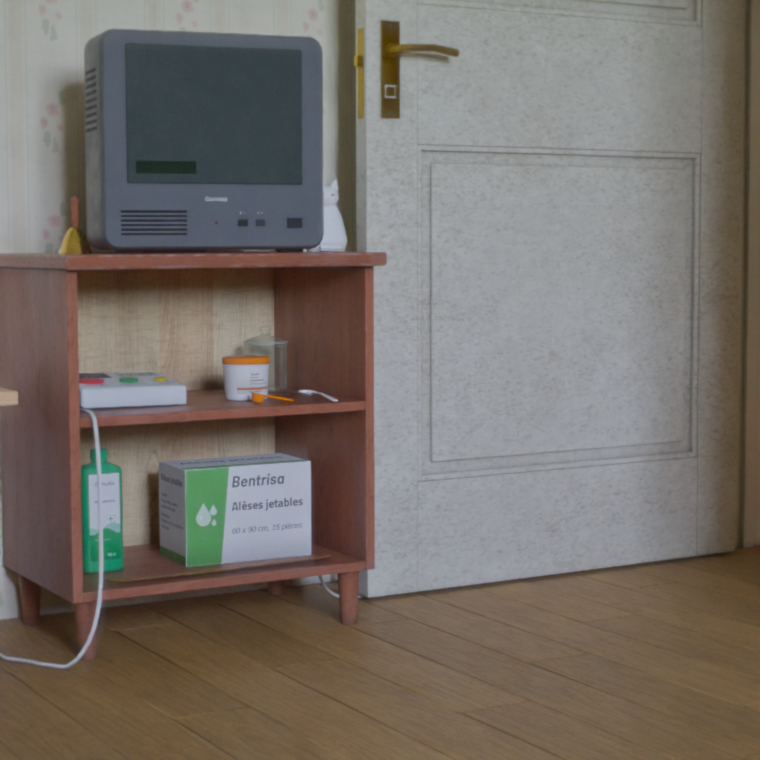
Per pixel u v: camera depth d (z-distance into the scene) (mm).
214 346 3162
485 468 3278
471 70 3182
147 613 3060
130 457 3093
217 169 2732
